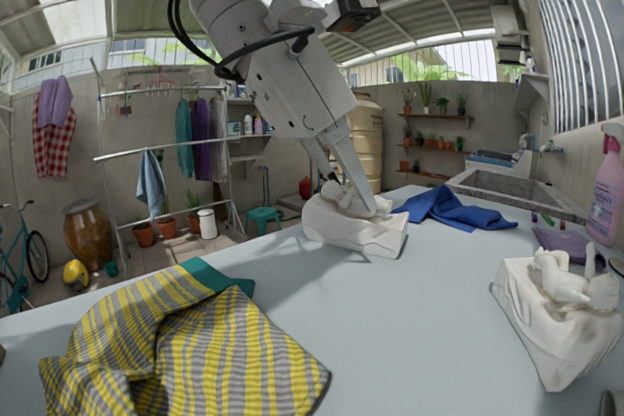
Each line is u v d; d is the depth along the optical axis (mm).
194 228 2147
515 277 128
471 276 190
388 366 111
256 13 144
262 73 146
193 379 84
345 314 161
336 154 200
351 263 234
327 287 196
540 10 484
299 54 135
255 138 2716
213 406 73
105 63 1217
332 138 181
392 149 3447
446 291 175
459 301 159
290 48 131
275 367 99
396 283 196
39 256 878
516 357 87
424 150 3046
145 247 1810
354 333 142
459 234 289
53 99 699
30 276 791
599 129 245
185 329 114
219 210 2432
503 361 89
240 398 77
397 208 399
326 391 98
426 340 127
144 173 1220
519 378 71
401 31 2279
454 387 85
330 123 171
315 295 185
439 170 2944
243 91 2259
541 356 70
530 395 55
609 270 109
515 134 1978
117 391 50
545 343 71
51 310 96
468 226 312
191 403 75
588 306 53
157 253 1730
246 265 230
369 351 125
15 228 680
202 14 140
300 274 216
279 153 3030
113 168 1597
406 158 3303
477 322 131
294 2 117
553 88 690
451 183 659
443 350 115
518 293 117
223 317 132
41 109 640
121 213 1742
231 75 187
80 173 1330
